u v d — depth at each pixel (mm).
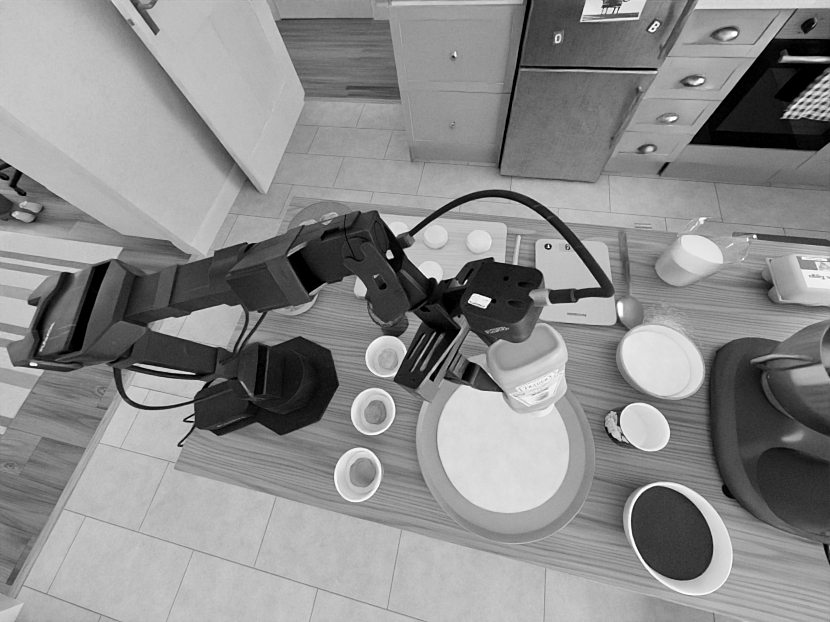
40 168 1595
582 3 1189
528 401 328
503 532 563
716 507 551
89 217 2270
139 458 1565
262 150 2103
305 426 671
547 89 1491
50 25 1206
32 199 2406
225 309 1858
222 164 2076
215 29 1660
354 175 2189
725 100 1456
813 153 1596
